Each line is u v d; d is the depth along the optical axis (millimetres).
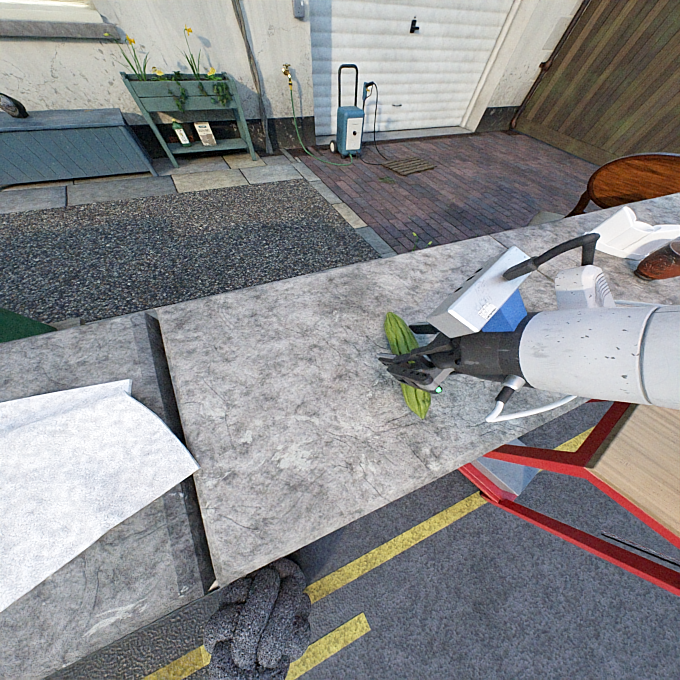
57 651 174
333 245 1857
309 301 369
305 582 776
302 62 2177
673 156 782
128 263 1615
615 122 2765
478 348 175
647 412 420
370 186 2405
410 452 261
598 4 2500
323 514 227
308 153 2701
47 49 1670
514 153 3116
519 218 2239
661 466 372
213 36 1871
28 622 180
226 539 213
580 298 161
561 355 132
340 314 357
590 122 2926
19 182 1954
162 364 325
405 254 444
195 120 2275
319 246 1833
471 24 2550
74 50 1710
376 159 2747
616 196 949
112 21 1659
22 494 218
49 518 210
